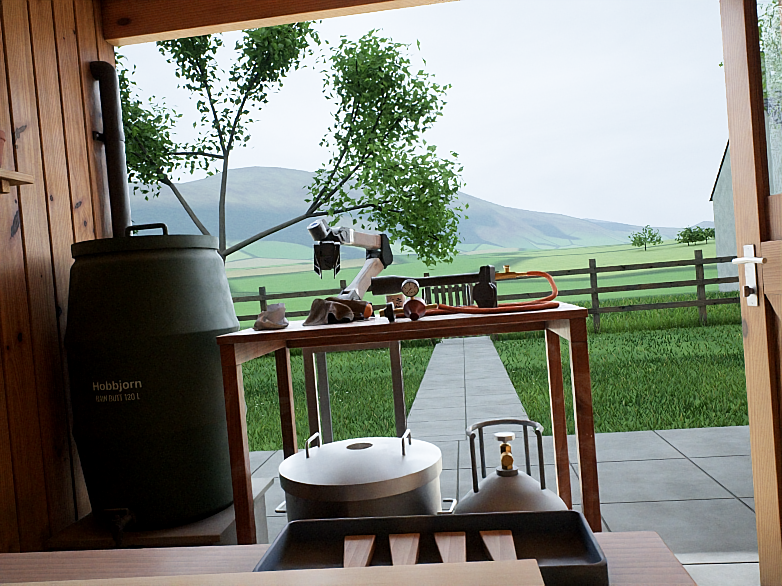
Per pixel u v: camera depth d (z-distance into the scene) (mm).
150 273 1690
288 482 1680
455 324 1550
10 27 1764
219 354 1793
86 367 1687
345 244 2336
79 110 2063
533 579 273
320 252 2168
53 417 1813
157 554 446
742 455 3256
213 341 1776
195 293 1752
